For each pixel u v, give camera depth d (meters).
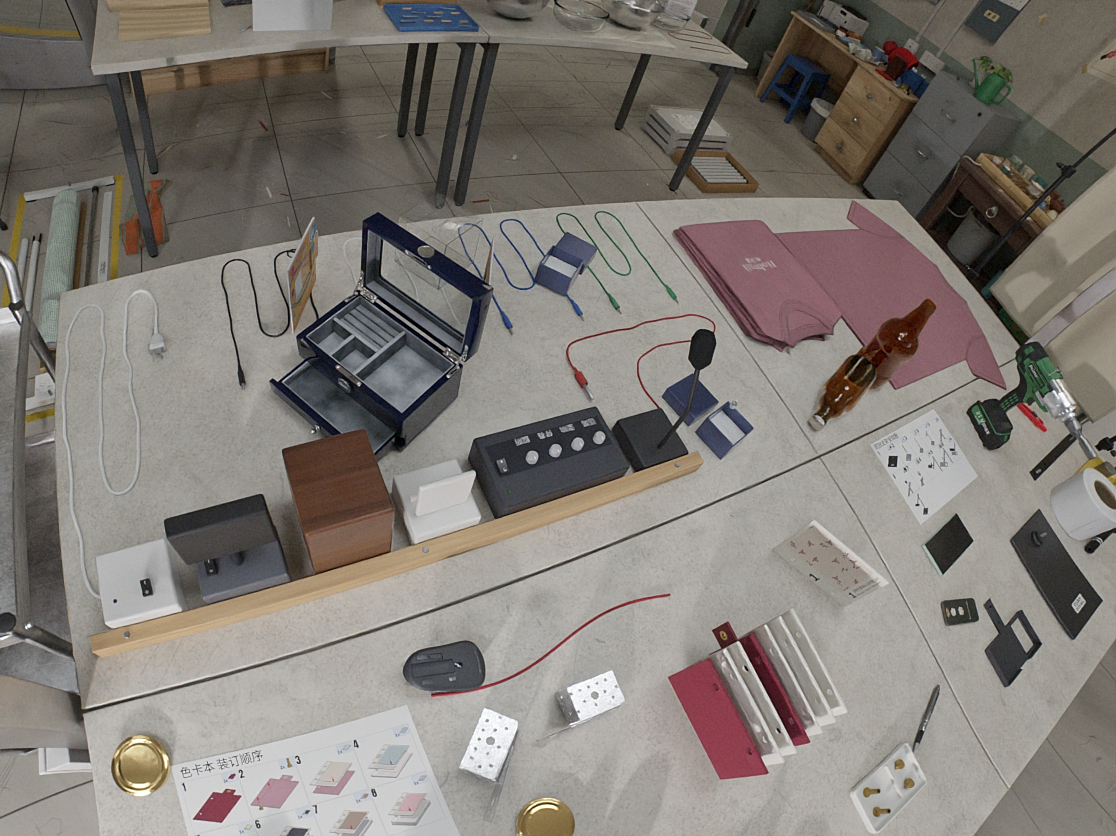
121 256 1.823
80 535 0.645
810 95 4.054
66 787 0.998
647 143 3.051
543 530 0.832
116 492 0.691
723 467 0.970
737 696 0.660
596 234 1.225
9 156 1.959
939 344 1.375
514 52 3.366
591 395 0.971
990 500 1.114
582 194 2.612
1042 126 2.659
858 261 1.471
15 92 2.191
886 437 1.120
